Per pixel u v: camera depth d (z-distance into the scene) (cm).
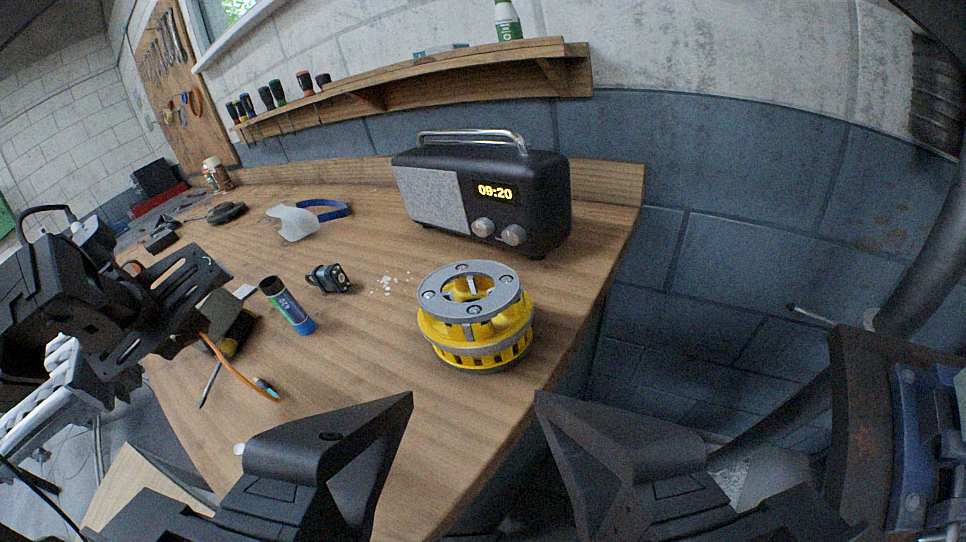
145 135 190.3
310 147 88.1
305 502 5.1
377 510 19.7
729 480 68.2
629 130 44.5
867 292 34.6
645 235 56.6
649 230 55.4
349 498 7.9
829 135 26.3
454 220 46.0
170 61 83.3
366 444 8.3
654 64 34.6
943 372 9.5
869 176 25.2
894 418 12.8
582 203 55.0
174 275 20.2
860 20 10.8
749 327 55.9
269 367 34.1
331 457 6.4
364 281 45.5
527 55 33.3
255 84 78.4
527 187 34.0
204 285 20.9
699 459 5.6
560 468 9.8
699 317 62.0
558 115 48.7
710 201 45.1
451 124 60.3
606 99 42.6
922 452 7.6
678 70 33.5
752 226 43.3
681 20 27.4
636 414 8.4
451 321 25.2
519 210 36.8
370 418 9.0
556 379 31.0
